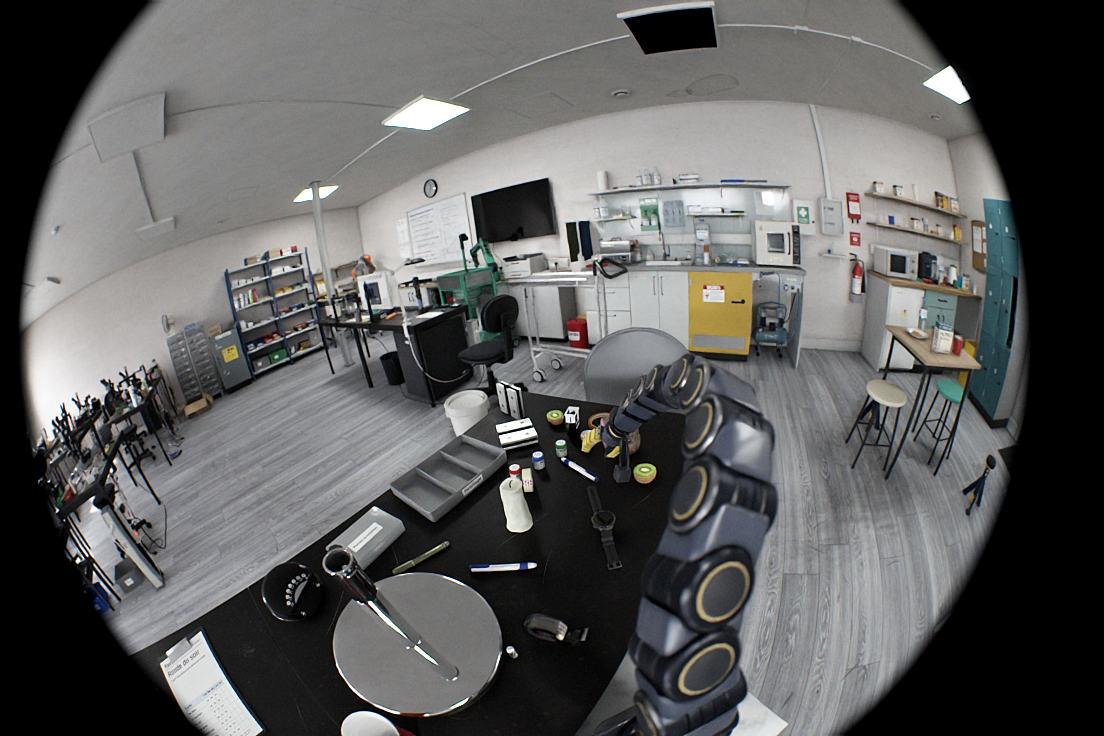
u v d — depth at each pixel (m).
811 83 1.332
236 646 0.218
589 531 0.572
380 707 0.203
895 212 1.518
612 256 3.212
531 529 0.601
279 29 0.680
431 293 4.923
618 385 1.392
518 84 2.165
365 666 0.271
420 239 5.215
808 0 0.428
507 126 3.249
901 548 0.458
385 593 0.423
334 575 0.251
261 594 0.372
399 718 0.202
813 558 0.769
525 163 3.797
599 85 2.256
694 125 2.593
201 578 0.791
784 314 2.525
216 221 3.052
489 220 4.275
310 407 3.027
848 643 0.295
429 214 4.928
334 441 2.351
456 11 1.064
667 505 0.591
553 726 0.203
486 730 0.199
